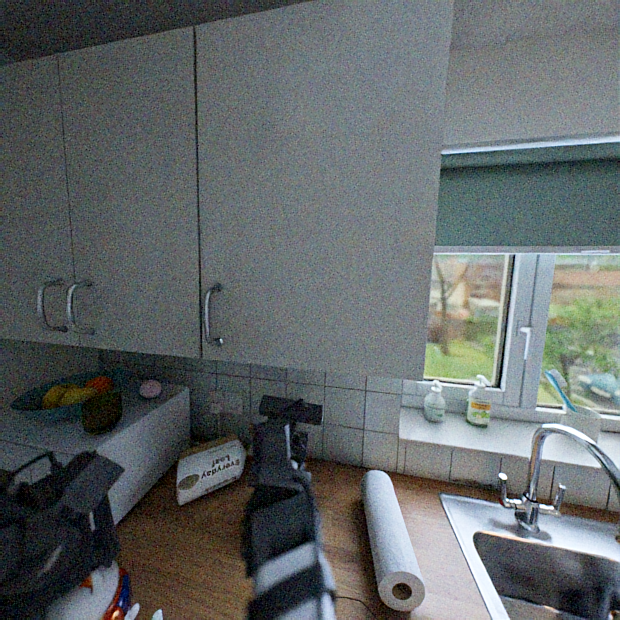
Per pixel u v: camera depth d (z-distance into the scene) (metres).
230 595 0.442
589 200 0.621
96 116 0.468
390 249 0.383
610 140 0.595
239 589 0.451
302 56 0.381
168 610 0.420
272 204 0.415
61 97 0.480
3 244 0.550
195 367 0.844
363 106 0.371
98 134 0.471
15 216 0.535
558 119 0.577
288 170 0.403
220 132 0.421
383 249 0.385
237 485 0.678
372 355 0.405
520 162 0.625
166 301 0.477
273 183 0.411
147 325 0.492
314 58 0.378
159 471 0.676
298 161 0.399
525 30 0.554
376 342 0.402
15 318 0.566
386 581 0.422
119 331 0.508
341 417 0.754
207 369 0.835
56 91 0.481
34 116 0.498
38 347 0.743
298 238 0.411
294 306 0.425
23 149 0.512
